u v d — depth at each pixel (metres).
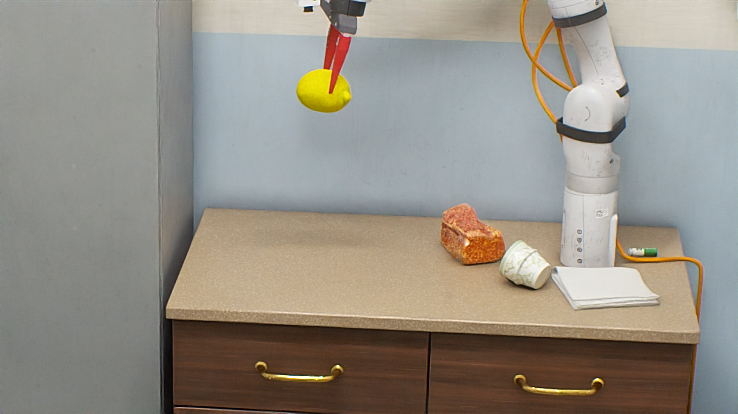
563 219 3.652
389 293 3.551
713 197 3.816
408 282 3.597
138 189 3.537
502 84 3.799
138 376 3.662
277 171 3.924
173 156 3.677
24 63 3.486
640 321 3.425
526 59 3.776
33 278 3.625
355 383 3.519
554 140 3.822
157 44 3.450
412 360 3.488
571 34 3.562
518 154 3.842
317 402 3.541
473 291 3.555
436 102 3.830
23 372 3.693
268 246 3.767
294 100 3.869
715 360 3.929
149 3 3.417
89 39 3.455
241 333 3.517
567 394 3.420
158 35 3.455
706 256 3.858
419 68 3.812
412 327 3.453
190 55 3.834
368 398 3.525
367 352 3.495
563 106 3.797
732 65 3.722
